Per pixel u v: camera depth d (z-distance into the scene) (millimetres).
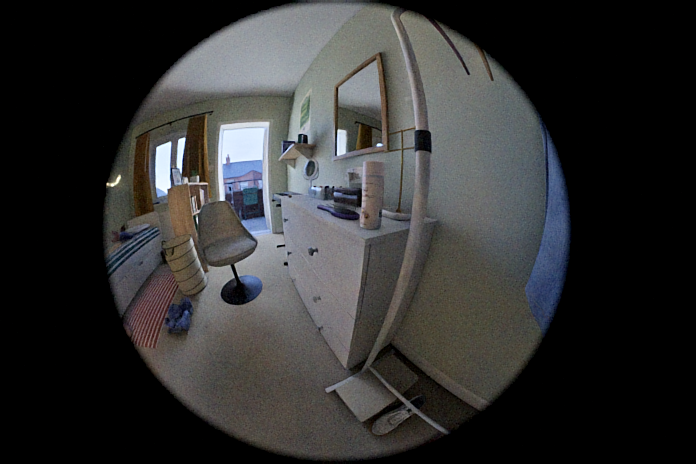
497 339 190
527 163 120
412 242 254
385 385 351
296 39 534
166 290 742
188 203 972
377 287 358
